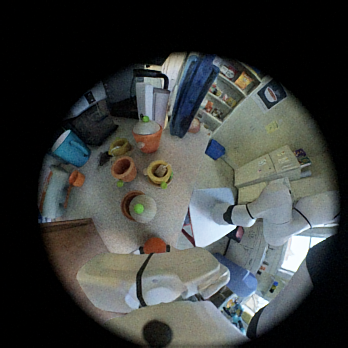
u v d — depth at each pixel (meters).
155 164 0.124
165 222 0.157
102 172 0.097
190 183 0.192
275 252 0.617
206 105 0.506
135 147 0.136
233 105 0.360
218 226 0.439
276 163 0.648
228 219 0.312
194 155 0.208
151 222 0.145
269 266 0.573
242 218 0.242
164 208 0.160
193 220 0.372
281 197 0.099
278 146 0.538
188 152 0.200
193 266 0.073
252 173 1.204
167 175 0.131
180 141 0.193
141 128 0.076
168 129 0.179
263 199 0.157
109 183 0.108
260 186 1.072
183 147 0.195
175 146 0.184
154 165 0.124
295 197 0.439
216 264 0.071
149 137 0.095
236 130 0.812
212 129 0.977
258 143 0.800
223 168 1.650
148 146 0.121
